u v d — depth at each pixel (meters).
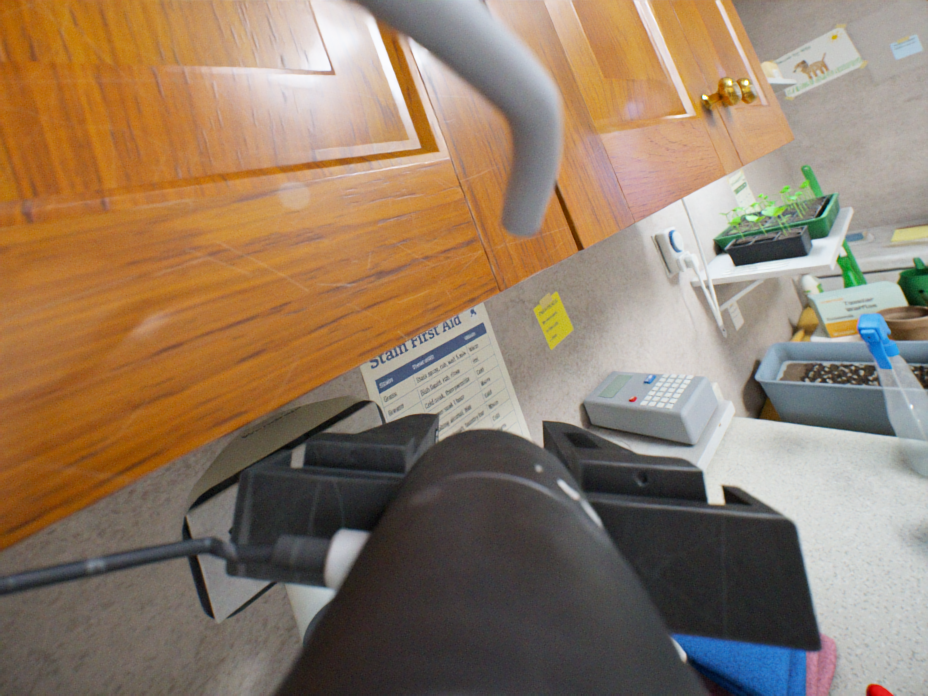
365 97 0.165
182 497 0.325
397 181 0.157
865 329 0.586
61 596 0.274
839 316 1.175
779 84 1.060
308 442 0.121
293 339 0.118
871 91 1.727
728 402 0.556
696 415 0.510
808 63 1.861
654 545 0.093
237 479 0.308
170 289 0.104
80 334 0.091
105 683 0.274
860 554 0.507
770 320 1.231
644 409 0.536
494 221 0.183
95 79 0.110
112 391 0.092
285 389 0.113
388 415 0.444
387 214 0.150
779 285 1.381
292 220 0.128
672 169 0.323
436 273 0.155
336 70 0.158
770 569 0.089
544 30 0.264
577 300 0.701
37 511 0.080
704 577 0.090
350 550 0.088
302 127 0.146
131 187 0.111
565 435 0.161
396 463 0.116
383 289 0.140
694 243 1.065
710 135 0.407
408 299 0.145
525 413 0.559
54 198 0.100
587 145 0.253
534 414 0.568
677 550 0.092
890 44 1.656
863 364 0.914
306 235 0.129
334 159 0.152
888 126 1.712
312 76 0.150
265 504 0.107
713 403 0.544
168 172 0.118
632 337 0.767
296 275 0.124
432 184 0.167
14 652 0.256
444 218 0.166
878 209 1.792
